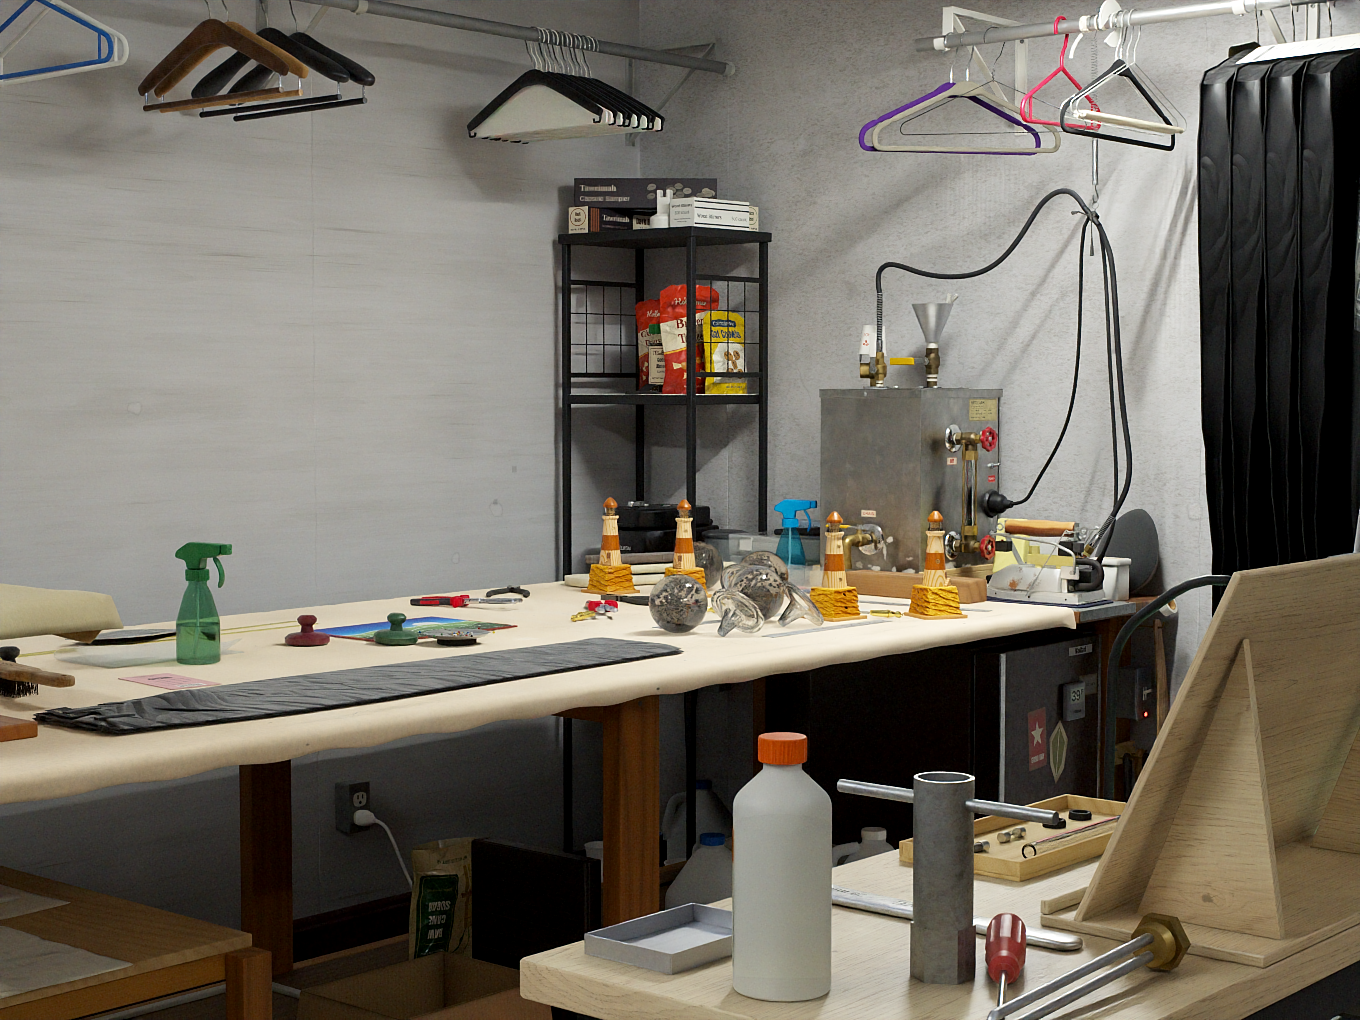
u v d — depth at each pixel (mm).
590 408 5074
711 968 1606
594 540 5103
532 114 4483
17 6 3878
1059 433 4440
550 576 4993
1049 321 4444
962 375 4591
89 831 4062
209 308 4226
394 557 4622
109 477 4066
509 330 4860
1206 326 3593
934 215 4619
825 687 4221
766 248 4865
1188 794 1693
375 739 2681
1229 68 3617
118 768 2394
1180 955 1586
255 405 4322
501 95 4524
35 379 3936
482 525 4819
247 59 3970
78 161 3987
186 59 3935
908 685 4089
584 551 5078
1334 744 1950
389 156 4567
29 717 2680
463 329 4751
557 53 4542
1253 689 1660
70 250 3982
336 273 4468
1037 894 1837
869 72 4715
